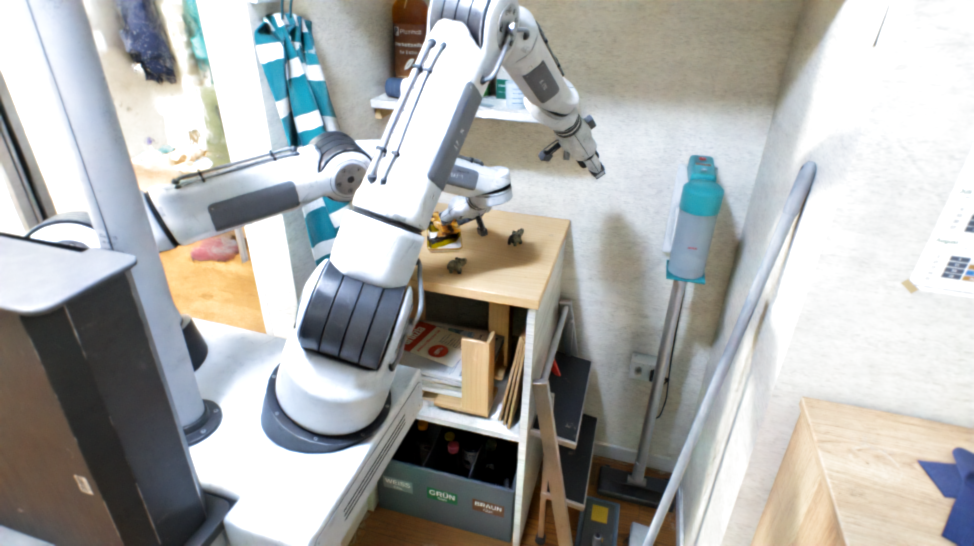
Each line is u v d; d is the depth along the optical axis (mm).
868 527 780
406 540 1753
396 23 1464
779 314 1075
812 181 996
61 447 509
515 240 1500
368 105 1460
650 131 1499
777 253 1068
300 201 919
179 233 833
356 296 647
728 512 1230
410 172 660
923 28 738
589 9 1405
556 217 1688
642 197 1587
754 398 1160
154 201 814
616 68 1451
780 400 1047
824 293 932
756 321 1240
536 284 1337
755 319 1251
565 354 1833
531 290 1313
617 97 1483
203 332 952
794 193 1010
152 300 650
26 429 513
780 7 1295
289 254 1218
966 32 728
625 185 1585
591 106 1511
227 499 673
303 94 1096
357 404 702
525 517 1788
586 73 1476
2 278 466
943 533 772
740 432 1231
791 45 1323
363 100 1431
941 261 860
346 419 713
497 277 1363
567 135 1127
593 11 1405
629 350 1833
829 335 963
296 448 725
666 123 1479
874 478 854
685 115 1457
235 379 849
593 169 1216
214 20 1011
